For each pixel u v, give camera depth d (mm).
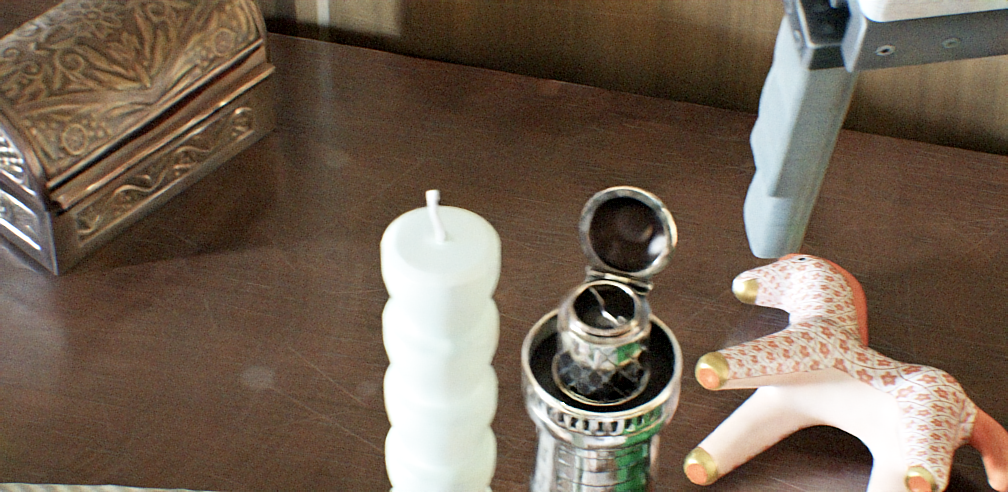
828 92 617
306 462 802
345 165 895
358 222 876
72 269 858
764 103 648
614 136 908
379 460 803
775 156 644
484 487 554
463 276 506
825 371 792
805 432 813
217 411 816
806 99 619
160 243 867
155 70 852
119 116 845
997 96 911
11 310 845
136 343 835
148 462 801
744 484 798
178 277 856
